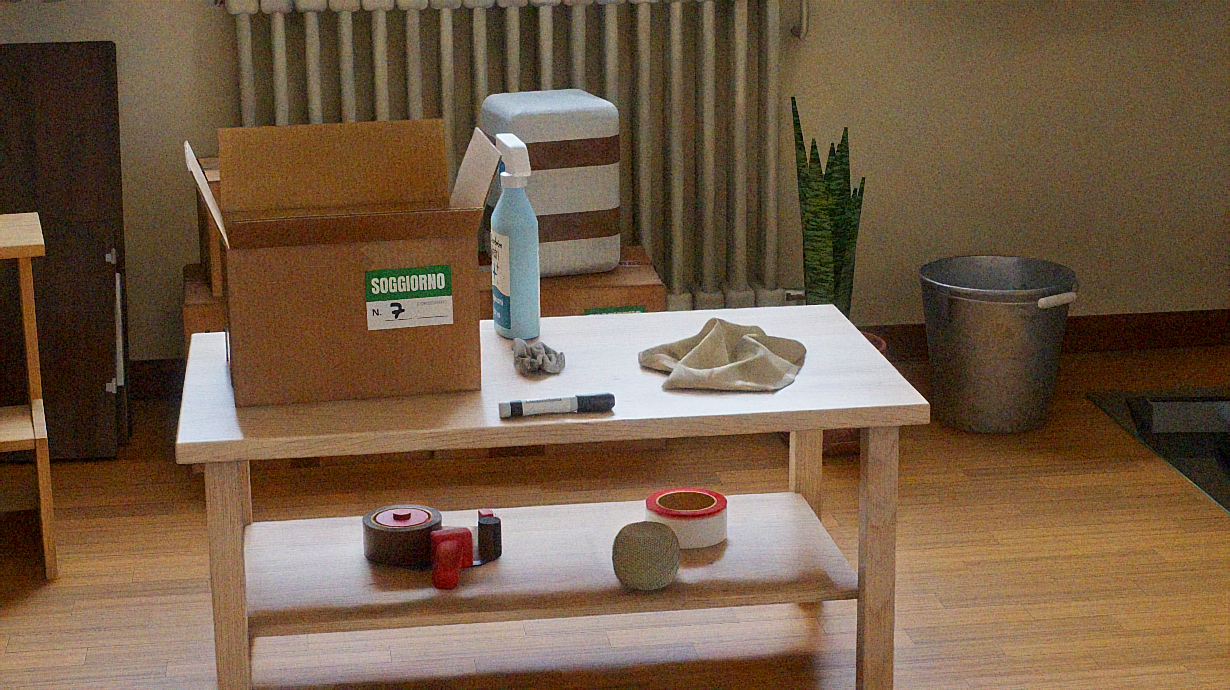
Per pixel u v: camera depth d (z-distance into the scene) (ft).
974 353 12.948
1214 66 14.436
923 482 12.274
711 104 13.606
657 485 12.271
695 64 13.795
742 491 12.160
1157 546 11.281
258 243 8.766
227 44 13.513
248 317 8.885
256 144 9.474
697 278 14.129
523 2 13.275
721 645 10.119
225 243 8.811
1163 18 14.305
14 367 12.826
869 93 14.157
